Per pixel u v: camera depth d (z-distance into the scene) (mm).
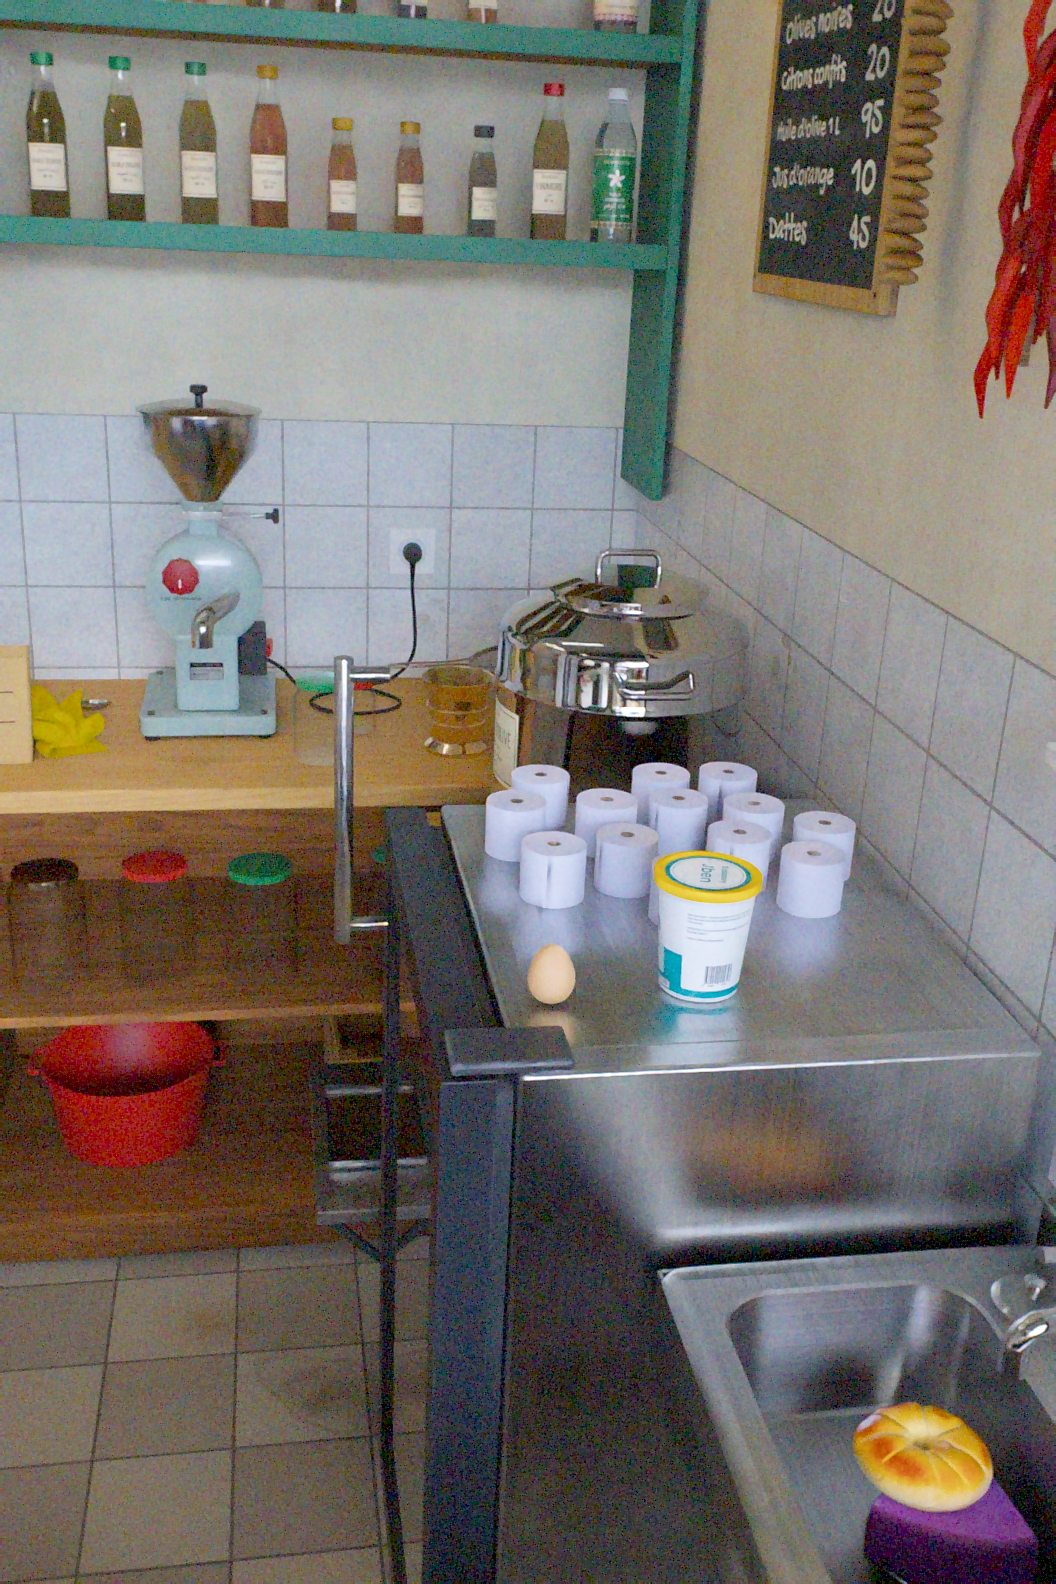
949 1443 1179
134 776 2329
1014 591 1415
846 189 1755
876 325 1723
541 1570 1431
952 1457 1158
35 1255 2603
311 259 2595
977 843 1491
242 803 2310
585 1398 1366
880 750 1724
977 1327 1283
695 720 1900
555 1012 1333
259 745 2486
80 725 2452
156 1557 2058
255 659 2581
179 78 2465
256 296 2601
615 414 2772
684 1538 1447
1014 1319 1261
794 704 2005
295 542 2758
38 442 2626
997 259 1437
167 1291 2555
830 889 1531
